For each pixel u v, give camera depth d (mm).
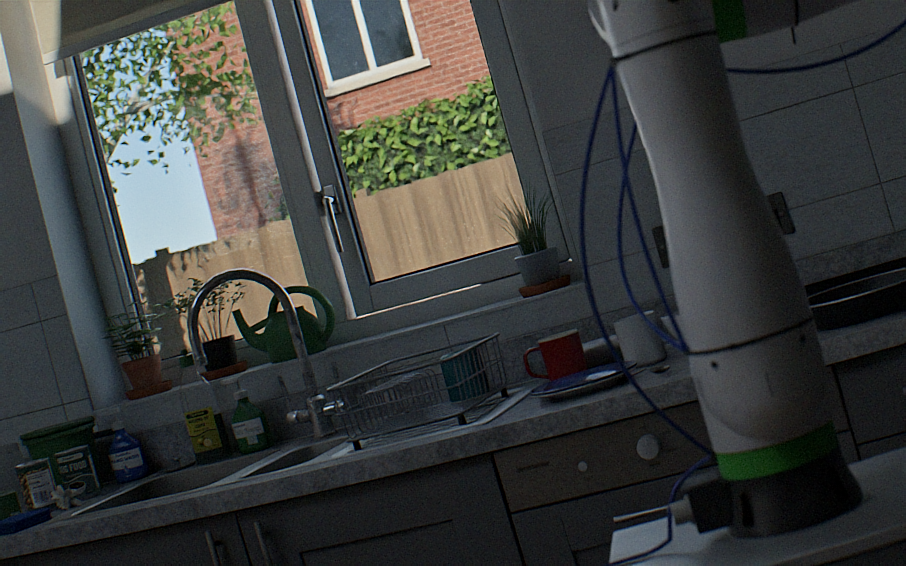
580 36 3133
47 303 3324
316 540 2571
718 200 1439
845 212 3013
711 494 1613
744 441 1588
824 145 3026
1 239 3361
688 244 1443
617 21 1472
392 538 2554
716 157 1448
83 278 3430
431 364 2649
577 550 2499
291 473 2587
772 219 1464
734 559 1516
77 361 3304
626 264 3087
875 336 2398
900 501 1555
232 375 3242
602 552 2491
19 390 3329
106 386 3381
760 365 1412
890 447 2406
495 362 2908
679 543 1656
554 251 3172
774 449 1579
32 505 2907
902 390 2407
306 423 3185
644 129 1475
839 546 1460
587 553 2496
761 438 1436
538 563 2502
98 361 3382
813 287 2982
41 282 3329
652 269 1488
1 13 3410
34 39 3525
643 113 1469
